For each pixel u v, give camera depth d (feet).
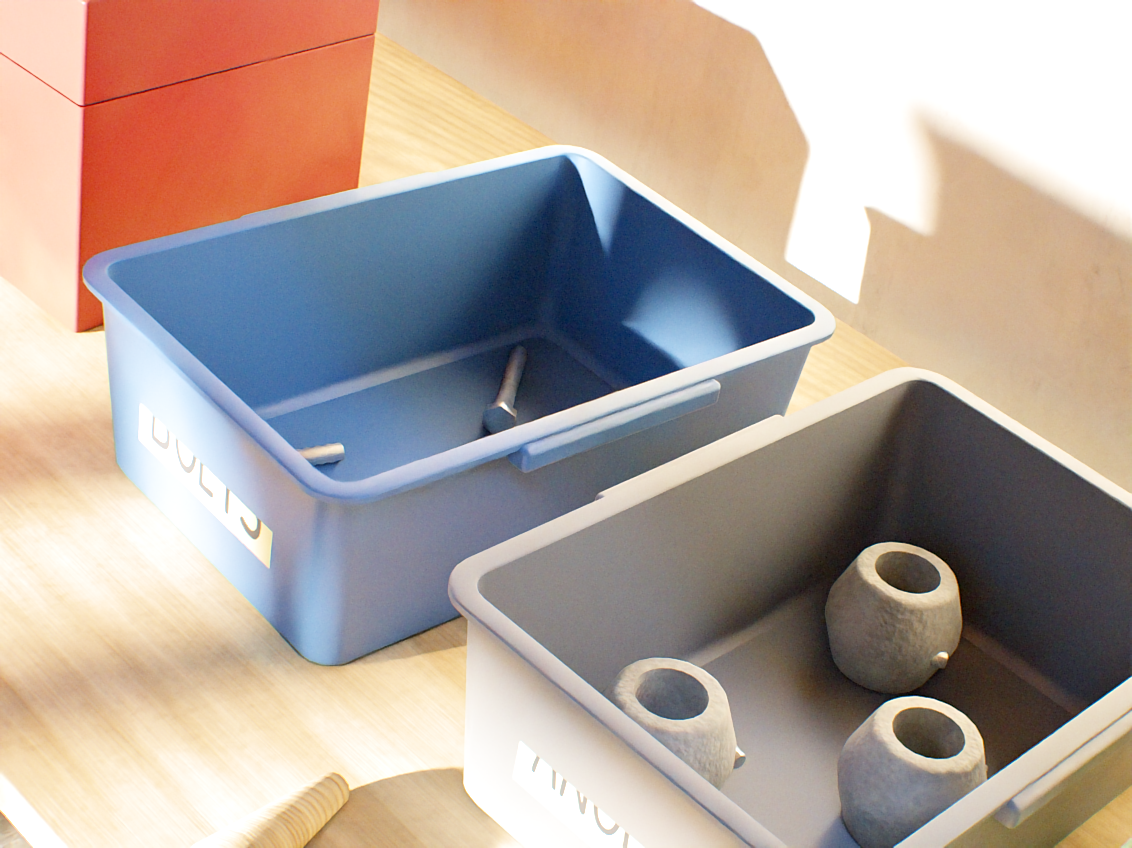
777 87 4.148
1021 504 3.105
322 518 2.697
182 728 2.737
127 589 2.951
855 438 3.118
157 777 2.652
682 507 2.838
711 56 4.251
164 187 3.464
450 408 3.485
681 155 4.401
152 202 3.459
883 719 2.731
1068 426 3.888
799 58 4.083
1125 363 3.751
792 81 4.115
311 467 2.674
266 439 2.707
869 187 4.058
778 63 4.127
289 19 3.493
